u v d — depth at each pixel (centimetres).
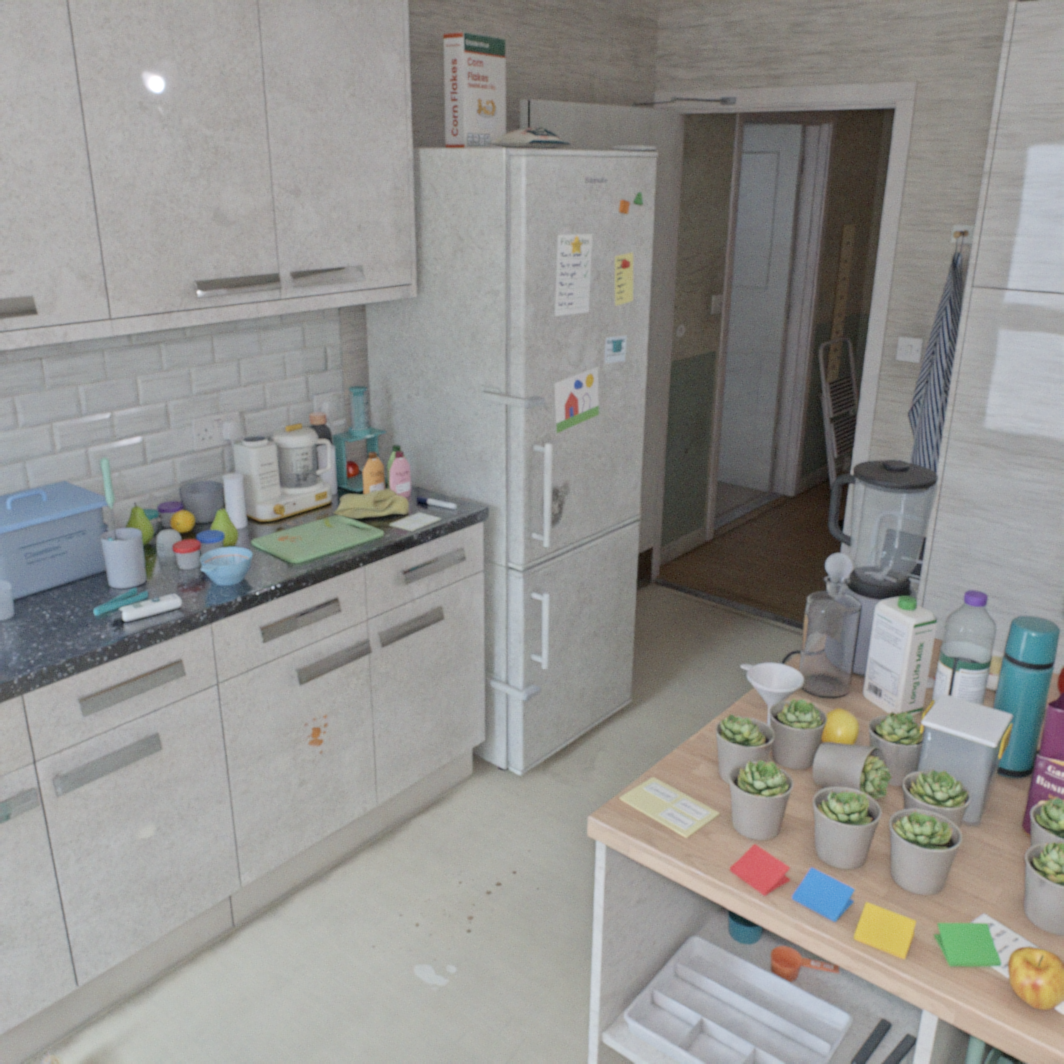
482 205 258.6
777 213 536.6
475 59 279.9
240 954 243.4
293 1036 220.6
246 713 231.7
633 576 331.8
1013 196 268.8
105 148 203.4
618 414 303.3
